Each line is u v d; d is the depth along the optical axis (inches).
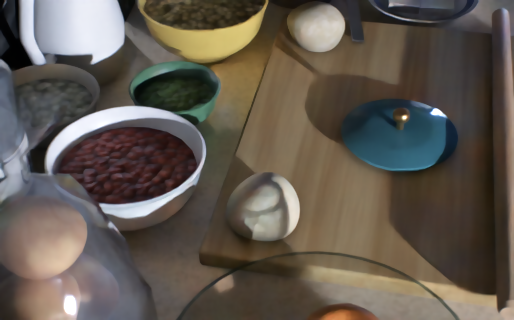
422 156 36.14
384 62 42.11
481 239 33.09
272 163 36.59
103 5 40.02
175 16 42.08
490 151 36.99
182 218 35.31
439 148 36.53
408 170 36.04
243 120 40.12
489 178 35.70
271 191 32.64
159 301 32.04
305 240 33.18
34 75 39.73
